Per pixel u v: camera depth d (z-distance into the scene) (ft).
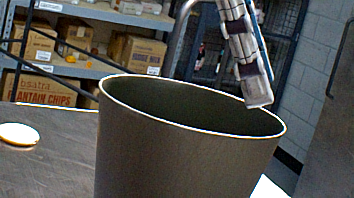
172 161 1.875
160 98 2.478
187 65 11.166
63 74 10.190
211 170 1.883
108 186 2.023
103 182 2.053
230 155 1.886
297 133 11.837
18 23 10.051
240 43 1.377
